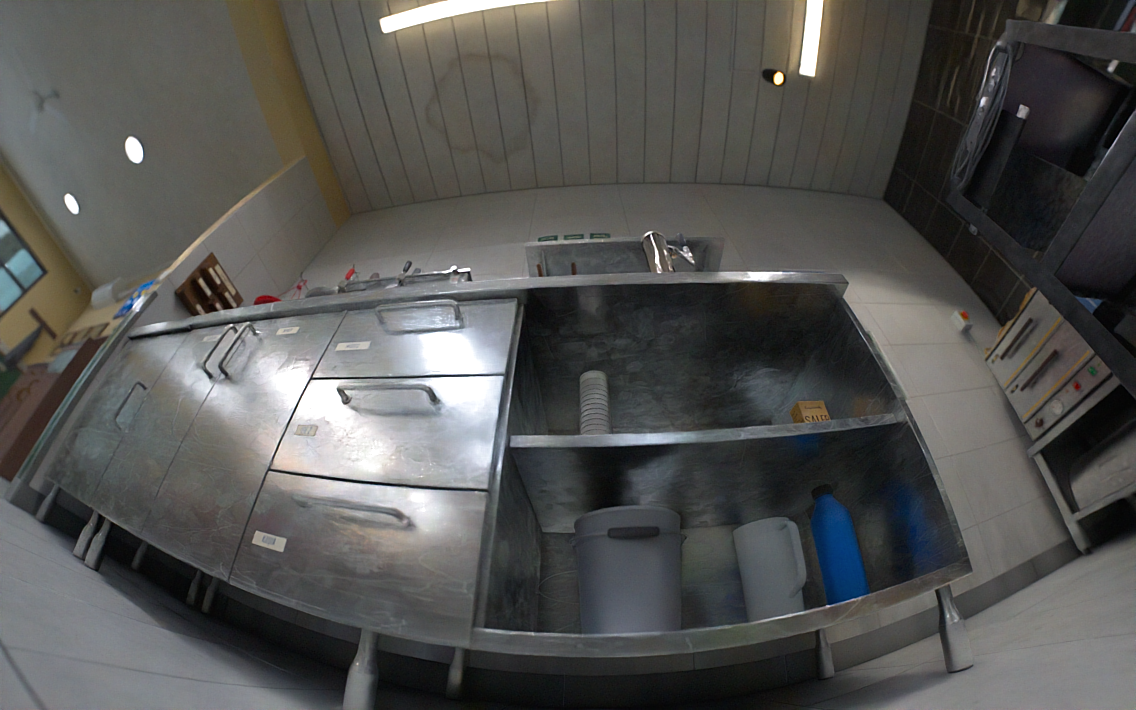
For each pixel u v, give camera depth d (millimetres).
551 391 1124
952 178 664
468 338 787
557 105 2239
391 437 637
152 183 2397
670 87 2084
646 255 1073
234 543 500
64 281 2822
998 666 203
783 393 1089
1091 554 439
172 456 633
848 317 756
